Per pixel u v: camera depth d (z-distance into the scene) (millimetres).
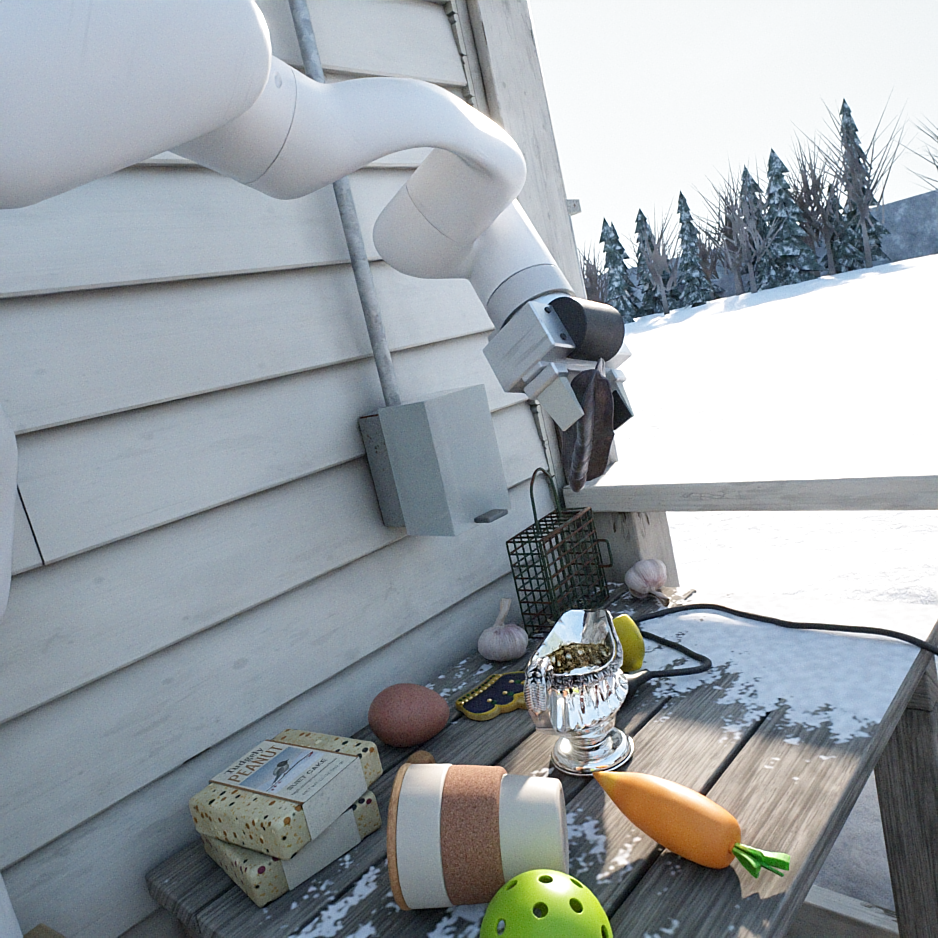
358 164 529
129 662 648
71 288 632
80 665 621
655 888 494
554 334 599
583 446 644
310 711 782
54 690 605
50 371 620
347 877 572
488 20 1002
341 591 819
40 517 607
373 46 888
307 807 568
